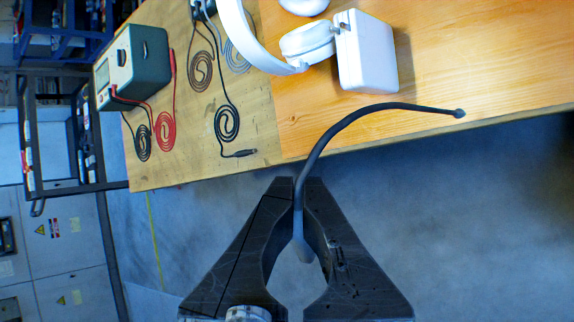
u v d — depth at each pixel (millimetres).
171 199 2346
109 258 3159
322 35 406
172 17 715
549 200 937
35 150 1481
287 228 177
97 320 2942
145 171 846
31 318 2524
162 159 783
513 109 322
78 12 2109
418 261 1244
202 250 2155
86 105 1855
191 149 701
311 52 412
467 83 351
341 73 352
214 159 653
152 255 2635
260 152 570
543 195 948
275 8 517
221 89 622
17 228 2567
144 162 845
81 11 2124
